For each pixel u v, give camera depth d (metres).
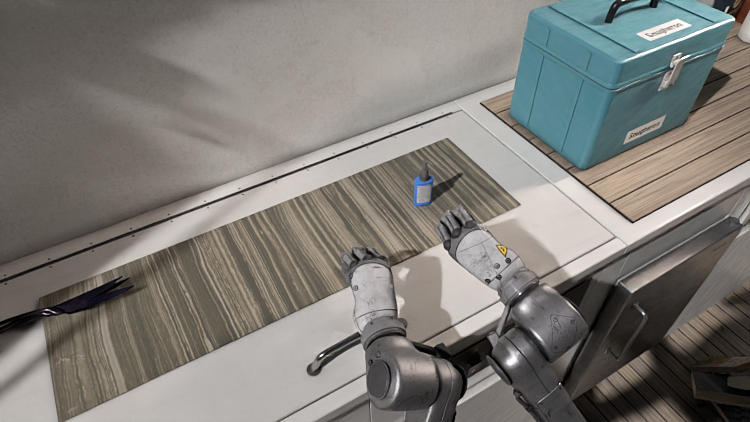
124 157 0.970
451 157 1.167
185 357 0.833
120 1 0.805
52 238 0.998
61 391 0.796
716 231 1.225
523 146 1.195
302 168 1.151
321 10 0.988
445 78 1.270
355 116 1.198
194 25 0.885
